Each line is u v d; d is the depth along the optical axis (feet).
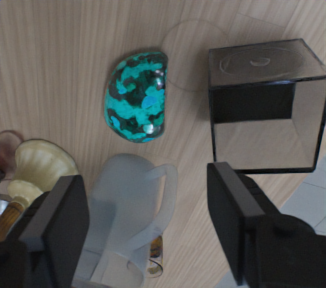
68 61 0.867
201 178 1.098
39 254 0.212
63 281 0.237
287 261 0.167
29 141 1.086
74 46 0.835
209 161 1.039
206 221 1.259
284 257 0.170
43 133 1.067
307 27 0.716
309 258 0.168
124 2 0.740
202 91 0.868
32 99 0.976
